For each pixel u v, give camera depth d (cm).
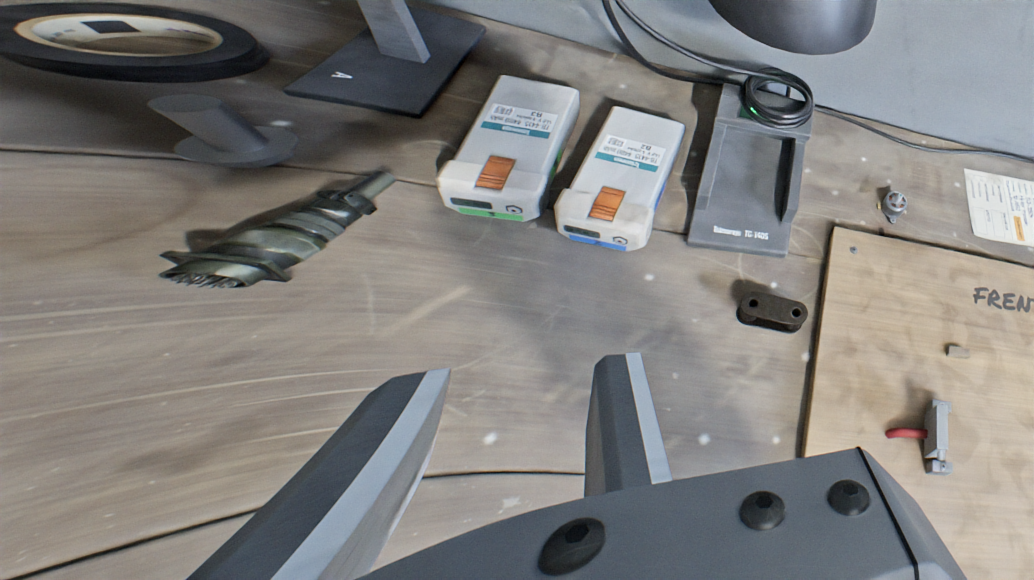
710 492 7.8
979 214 75.8
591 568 6.5
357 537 8.6
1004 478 55.3
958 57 71.0
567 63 66.6
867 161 74.2
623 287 54.6
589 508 7.2
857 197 70.3
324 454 9.6
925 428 54.4
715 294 57.3
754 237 60.6
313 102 54.8
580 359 49.8
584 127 62.7
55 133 50.2
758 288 59.2
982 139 83.2
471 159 51.7
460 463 43.5
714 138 62.4
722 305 56.9
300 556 8.0
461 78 60.8
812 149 72.1
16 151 49.4
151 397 43.2
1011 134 82.2
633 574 6.5
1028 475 56.3
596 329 51.6
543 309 51.0
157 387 43.4
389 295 47.8
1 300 45.1
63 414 42.7
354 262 48.5
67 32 53.4
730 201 62.0
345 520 8.4
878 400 55.3
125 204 48.3
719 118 60.9
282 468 42.0
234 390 43.6
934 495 52.1
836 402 53.7
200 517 41.0
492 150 52.9
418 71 58.3
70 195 48.2
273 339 45.1
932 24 67.1
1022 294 68.6
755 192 63.7
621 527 7.0
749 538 7.2
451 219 52.5
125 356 44.0
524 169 53.0
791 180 62.8
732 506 7.6
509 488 43.5
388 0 53.0
